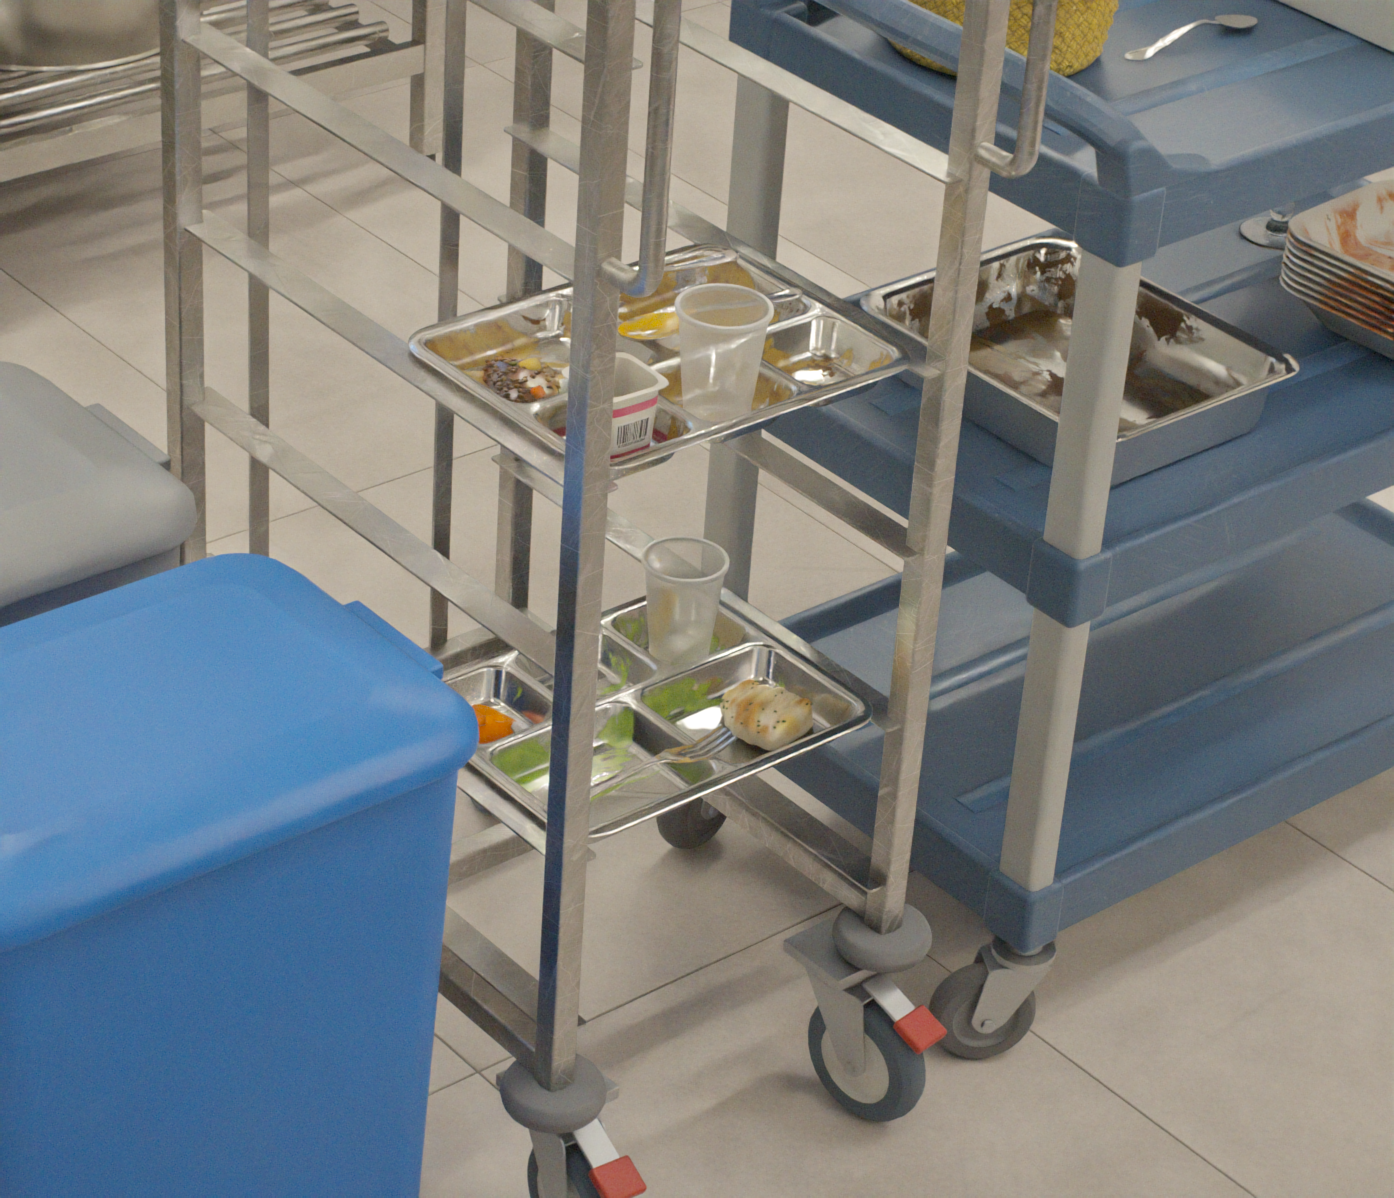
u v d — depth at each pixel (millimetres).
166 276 2908
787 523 3984
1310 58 3021
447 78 3011
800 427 3116
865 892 3029
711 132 4884
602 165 2392
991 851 3152
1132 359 3239
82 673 2468
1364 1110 3162
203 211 2899
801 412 3108
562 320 2796
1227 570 3597
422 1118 2657
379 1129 2618
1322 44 3045
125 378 4176
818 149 4858
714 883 3392
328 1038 2528
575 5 5244
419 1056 2610
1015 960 3119
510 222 2539
